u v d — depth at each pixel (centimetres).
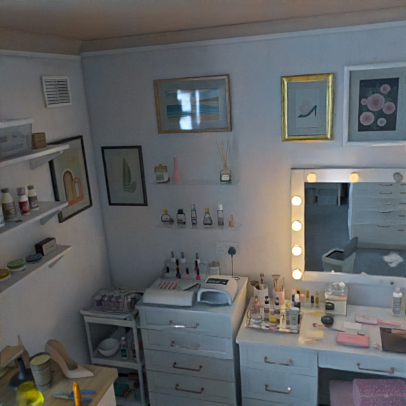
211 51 233.5
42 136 201.0
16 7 142.1
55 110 234.3
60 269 241.3
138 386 268.4
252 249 261.1
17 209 207.0
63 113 241.4
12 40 198.2
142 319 244.5
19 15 156.5
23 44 206.4
